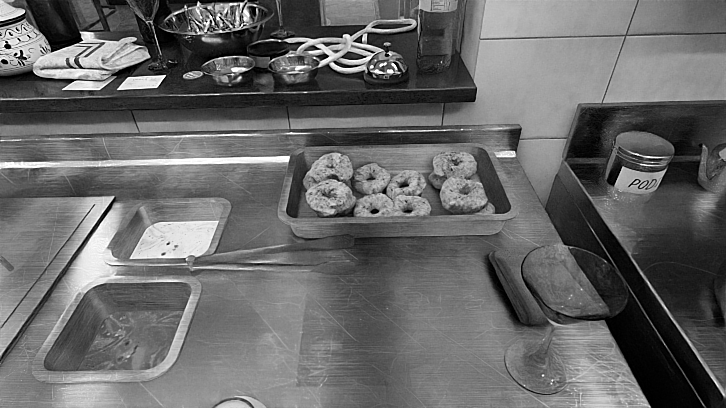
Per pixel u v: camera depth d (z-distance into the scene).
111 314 0.648
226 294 0.601
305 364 0.514
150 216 0.774
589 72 0.784
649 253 0.670
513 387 0.486
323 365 0.513
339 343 0.535
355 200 0.716
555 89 0.804
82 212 0.739
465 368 0.505
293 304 0.584
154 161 0.866
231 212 0.742
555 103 0.822
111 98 0.769
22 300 0.593
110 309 0.644
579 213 0.816
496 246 0.661
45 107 0.779
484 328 0.547
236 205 0.756
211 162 0.864
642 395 0.475
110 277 0.627
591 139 0.842
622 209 0.754
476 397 0.478
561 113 0.835
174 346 0.534
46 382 0.504
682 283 0.622
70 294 0.607
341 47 0.890
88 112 0.830
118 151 0.855
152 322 0.635
